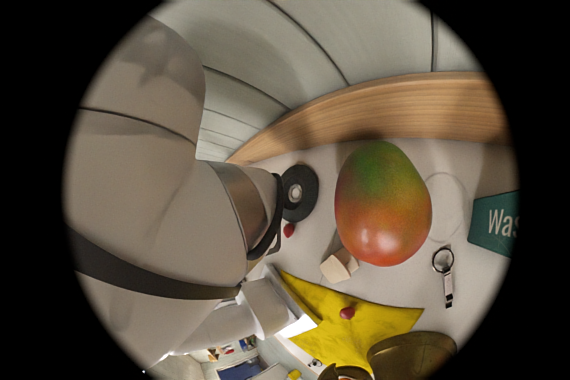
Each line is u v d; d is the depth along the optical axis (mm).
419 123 55
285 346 148
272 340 1248
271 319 129
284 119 141
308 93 99
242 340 1522
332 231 162
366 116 91
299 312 144
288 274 207
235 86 88
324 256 162
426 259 53
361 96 68
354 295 107
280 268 229
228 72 64
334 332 95
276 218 57
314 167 206
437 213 55
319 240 175
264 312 138
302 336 131
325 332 105
